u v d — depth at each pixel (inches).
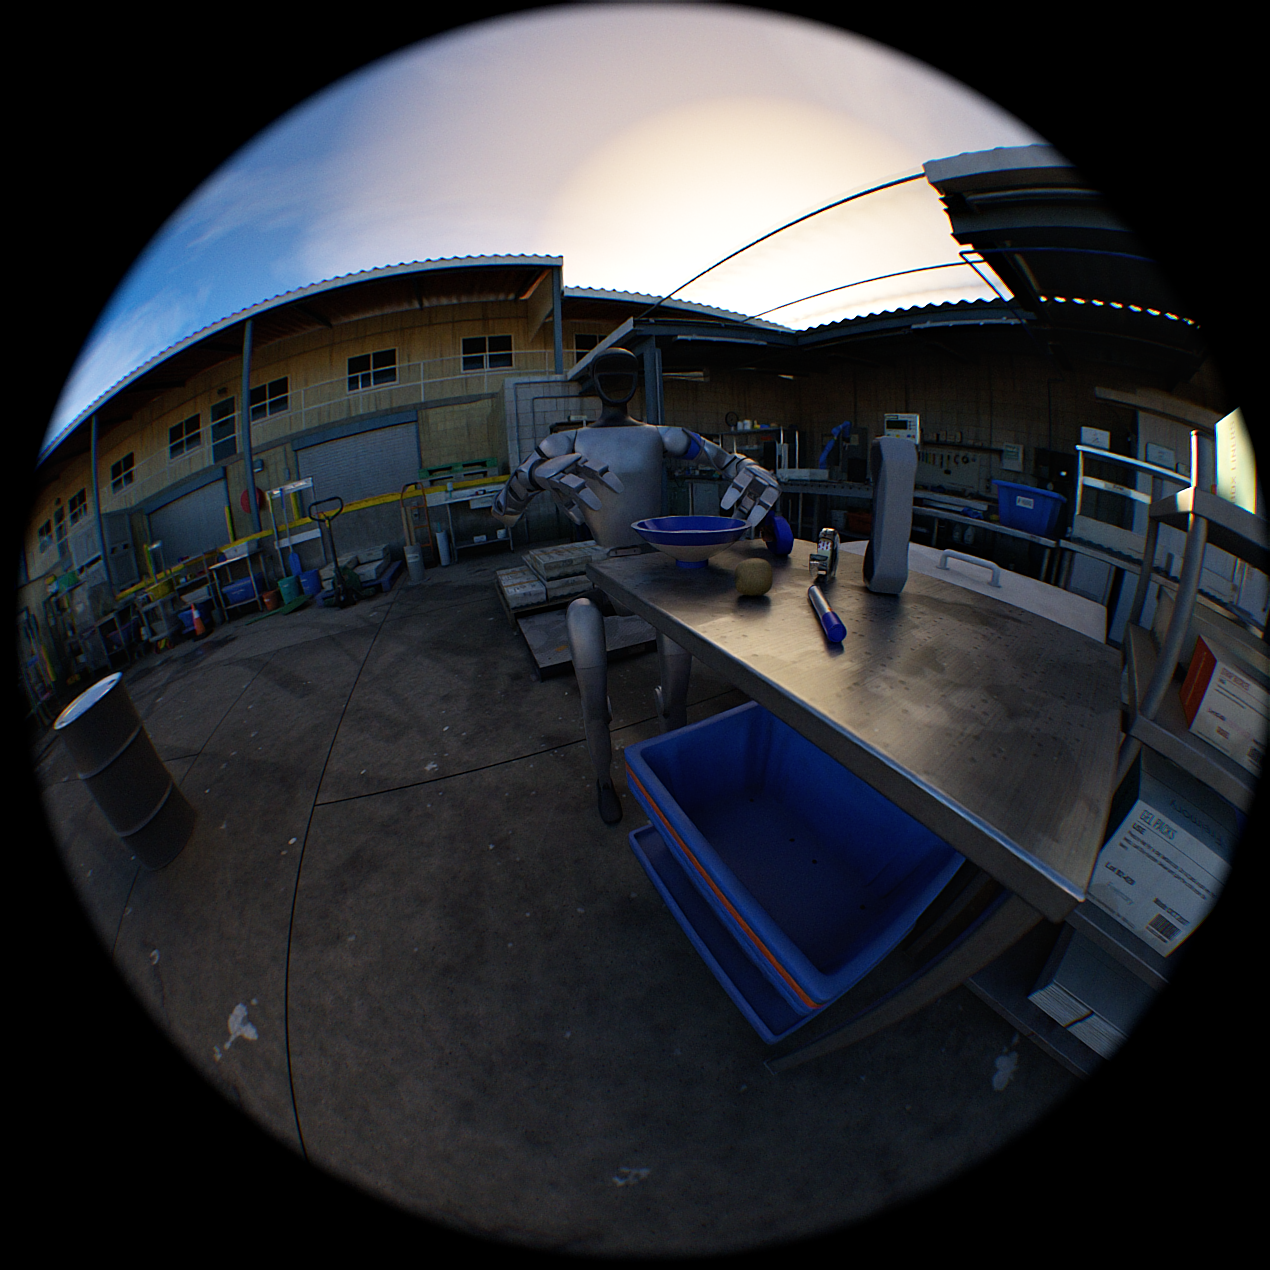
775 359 226.23
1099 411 84.17
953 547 200.57
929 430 190.99
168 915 14.47
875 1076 13.82
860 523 178.12
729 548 29.84
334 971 21.77
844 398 242.20
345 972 22.19
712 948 25.40
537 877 38.17
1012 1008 10.99
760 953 17.00
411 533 159.36
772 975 16.22
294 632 116.01
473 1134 10.42
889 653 12.95
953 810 6.38
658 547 23.48
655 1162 9.85
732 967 23.54
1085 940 10.26
